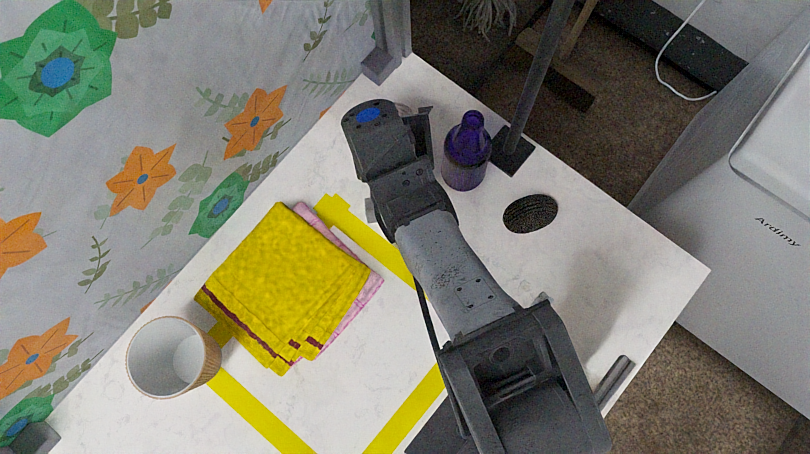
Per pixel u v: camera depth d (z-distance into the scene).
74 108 0.518
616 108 1.763
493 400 0.434
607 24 1.833
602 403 0.808
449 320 0.449
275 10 0.663
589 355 0.844
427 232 0.548
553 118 1.762
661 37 1.741
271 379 0.852
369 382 0.846
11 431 0.793
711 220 1.041
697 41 1.661
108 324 0.819
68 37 0.466
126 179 0.642
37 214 0.566
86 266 0.687
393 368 0.849
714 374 1.574
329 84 0.892
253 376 0.853
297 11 0.699
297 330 0.834
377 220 0.743
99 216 0.646
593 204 0.896
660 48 1.782
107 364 0.865
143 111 0.594
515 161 0.904
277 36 0.699
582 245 0.881
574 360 0.407
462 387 0.400
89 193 0.608
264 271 0.856
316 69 0.829
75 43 0.475
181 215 0.788
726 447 1.531
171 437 0.838
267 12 0.653
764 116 0.854
